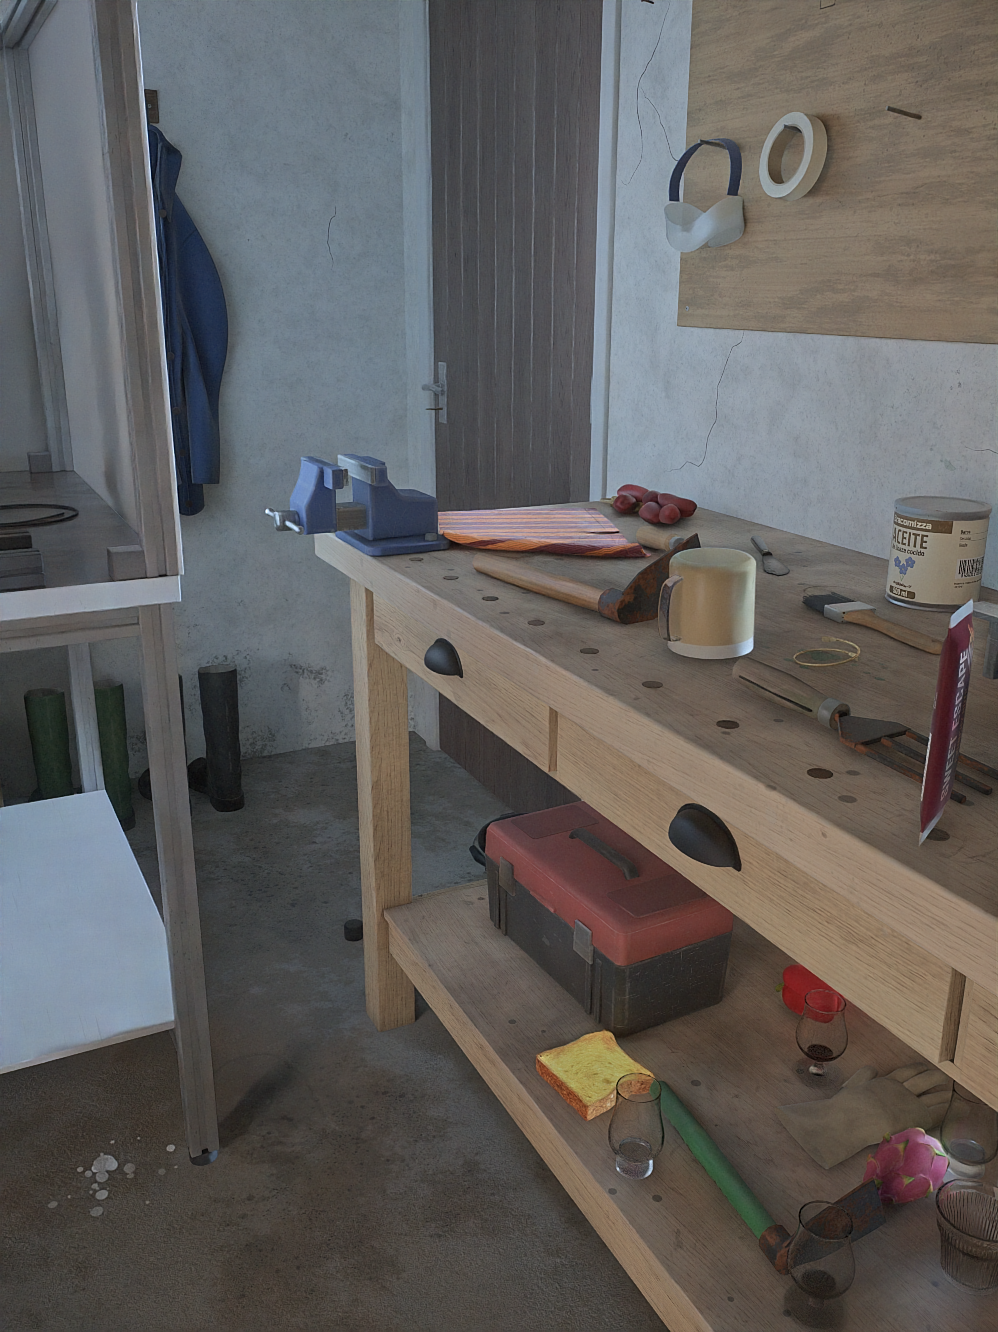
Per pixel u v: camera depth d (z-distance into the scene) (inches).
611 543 67.95
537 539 66.20
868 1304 48.51
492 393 107.29
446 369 115.73
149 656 59.43
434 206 113.13
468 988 70.16
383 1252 63.29
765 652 48.37
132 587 57.69
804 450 70.28
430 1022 83.05
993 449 57.92
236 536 121.50
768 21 67.13
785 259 68.53
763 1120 59.18
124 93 51.62
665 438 83.17
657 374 82.98
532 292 98.06
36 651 115.79
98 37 50.49
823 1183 55.04
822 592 57.92
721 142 69.72
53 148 77.42
